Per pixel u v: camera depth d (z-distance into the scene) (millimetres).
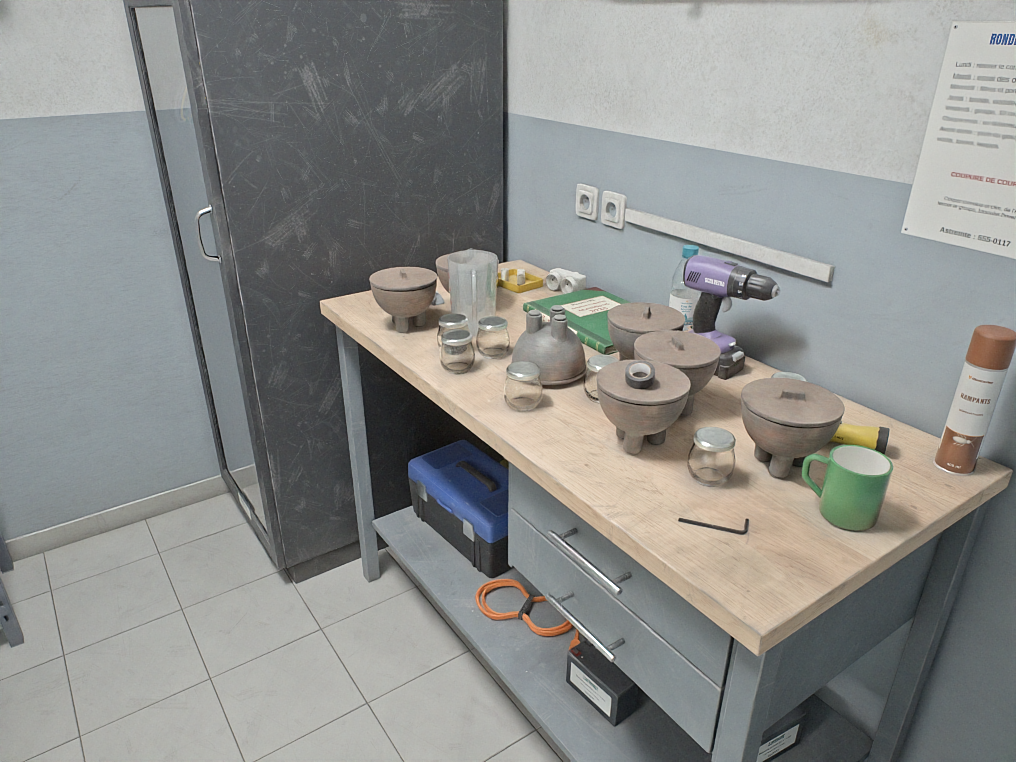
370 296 1887
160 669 1946
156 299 2282
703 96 1503
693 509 1080
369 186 1886
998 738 1329
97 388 2280
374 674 1933
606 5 1657
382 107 1829
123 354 2286
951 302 1203
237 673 1934
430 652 2000
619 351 1446
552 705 1583
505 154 2120
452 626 2084
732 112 1455
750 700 952
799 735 1482
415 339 1640
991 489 1149
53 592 2202
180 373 2409
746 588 932
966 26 1084
